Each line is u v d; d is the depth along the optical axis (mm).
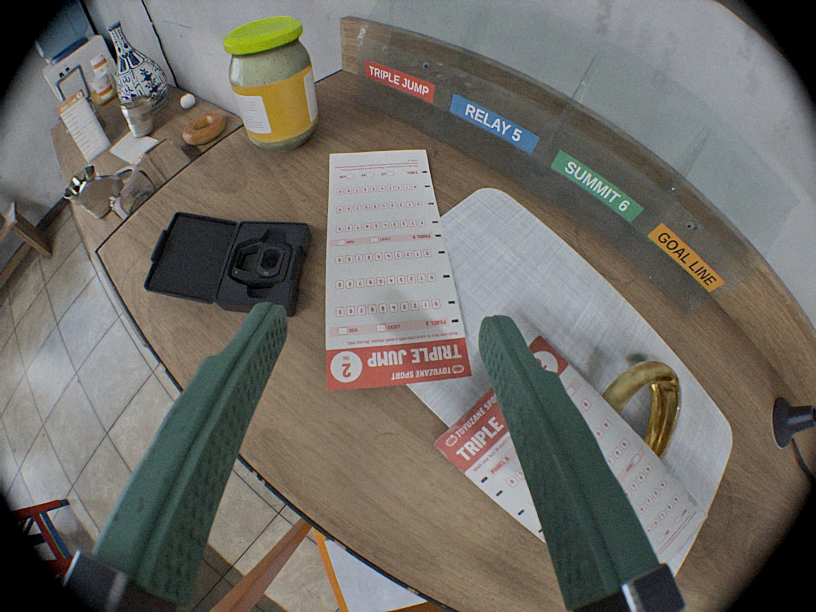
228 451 63
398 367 169
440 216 225
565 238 228
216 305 182
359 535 135
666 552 113
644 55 143
